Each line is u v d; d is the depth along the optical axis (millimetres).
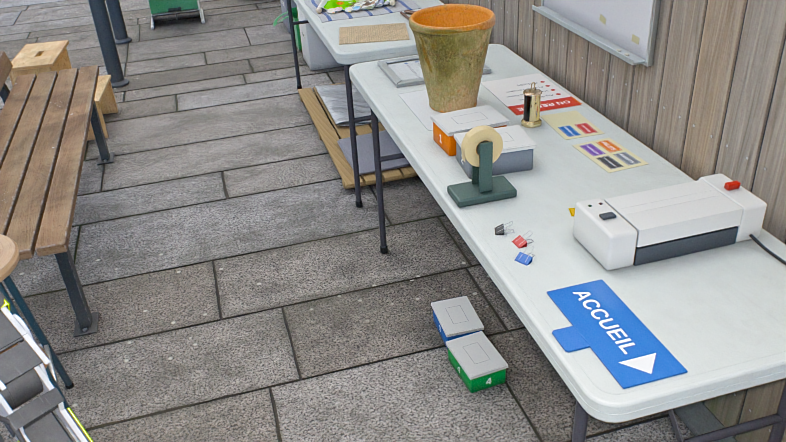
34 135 3021
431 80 2175
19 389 911
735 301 1384
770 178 1583
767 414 1738
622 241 1448
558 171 1869
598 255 1500
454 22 2250
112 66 4717
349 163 3518
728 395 1870
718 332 1312
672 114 1876
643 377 1221
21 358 884
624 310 1373
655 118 1955
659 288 1431
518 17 2660
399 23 3057
